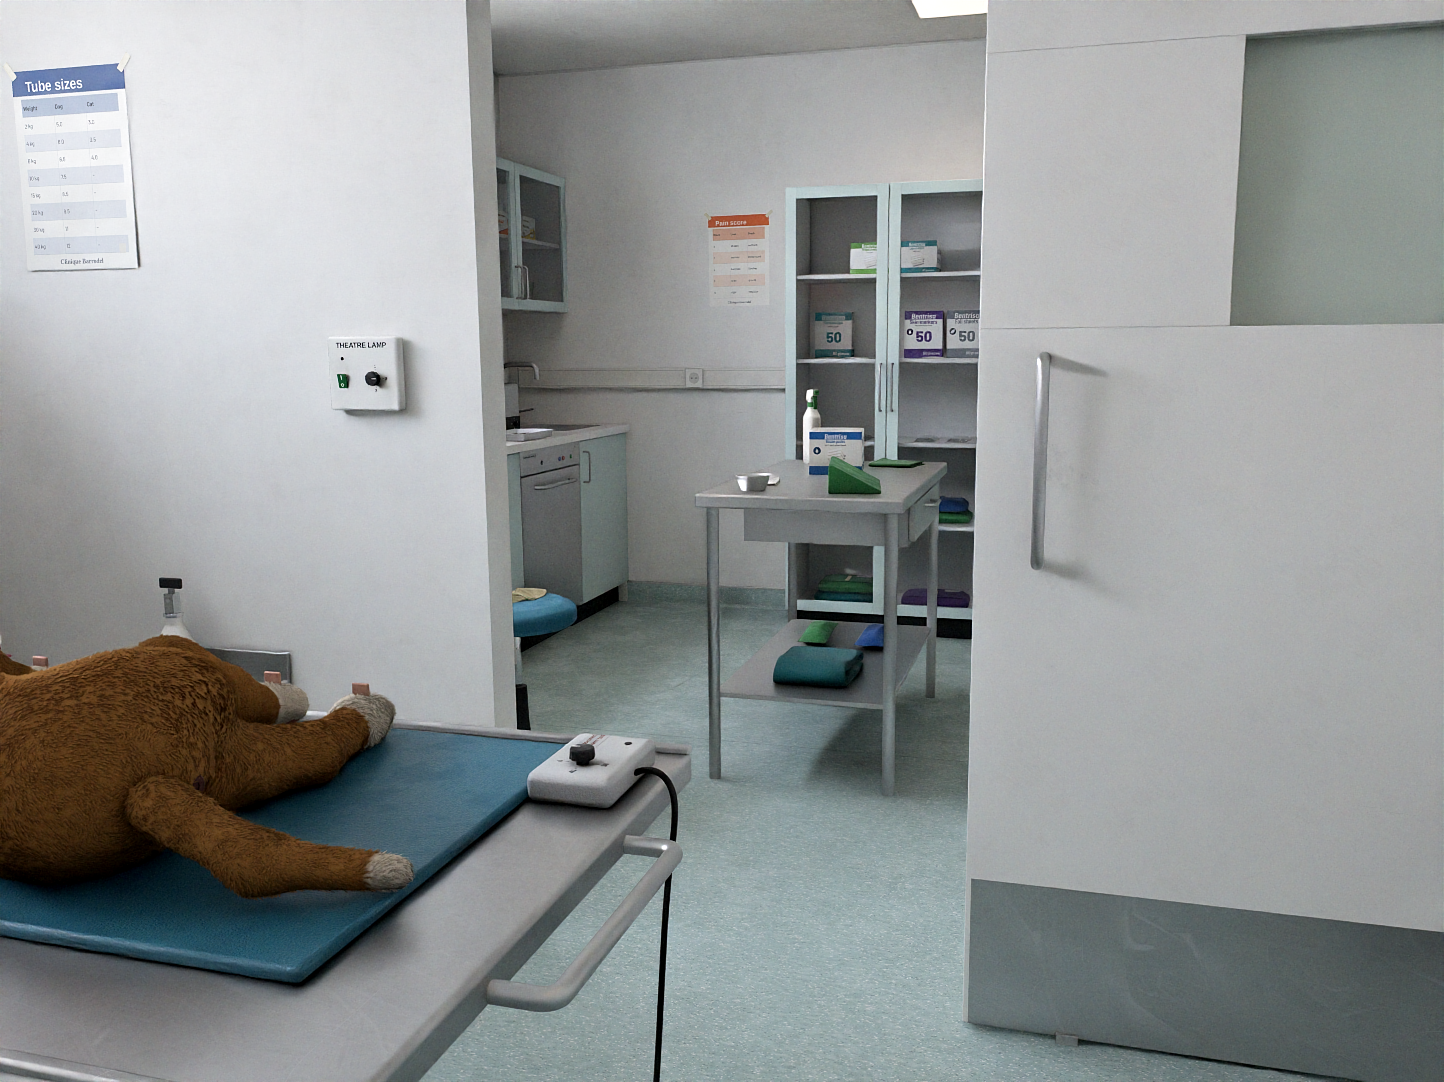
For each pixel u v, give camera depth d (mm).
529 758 1116
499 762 1106
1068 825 2135
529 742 1161
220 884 857
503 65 5637
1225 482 1974
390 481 2471
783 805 3348
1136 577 2037
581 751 1043
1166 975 2126
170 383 2586
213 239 2501
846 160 5438
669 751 1160
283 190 2438
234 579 2618
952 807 3325
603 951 815
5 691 872
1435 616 1917
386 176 2368
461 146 2314
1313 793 2010
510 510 4762
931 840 3103
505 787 1042
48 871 822
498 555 2479
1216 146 1901
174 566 2658
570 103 5761
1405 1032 2027
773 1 4628
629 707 4274
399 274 2393
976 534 2101
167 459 2619
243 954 757
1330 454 1924
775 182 5544
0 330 2693
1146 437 1998
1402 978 2015
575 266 5881
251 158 2447
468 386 2388
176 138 2489
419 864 887
